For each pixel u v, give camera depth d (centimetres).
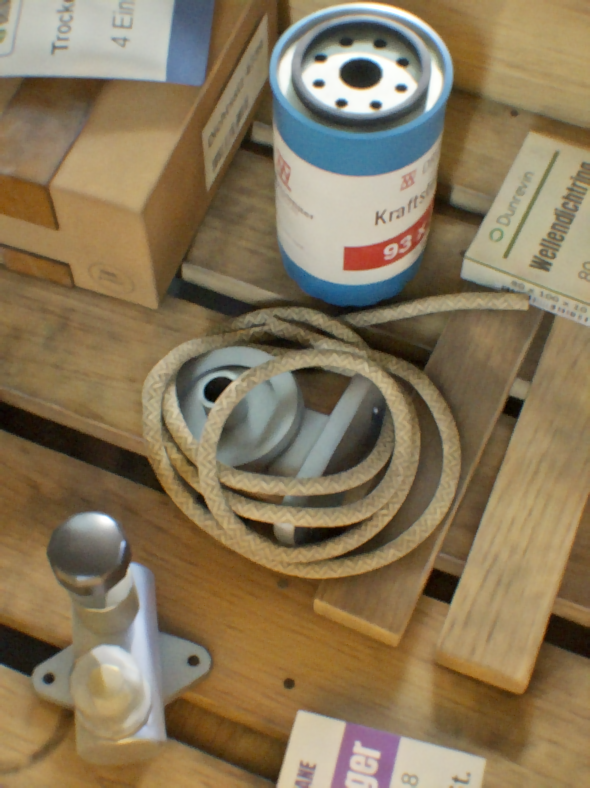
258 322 78.1
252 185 84.5
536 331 78.0
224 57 77.0
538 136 80.9
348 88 66.8
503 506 70.6
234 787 65.0
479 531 69.9
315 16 69.3
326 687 67.6
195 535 72.0
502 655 66.3
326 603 67.9
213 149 79.7
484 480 73.6
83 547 57.8
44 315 79.5
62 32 74.2
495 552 69.2
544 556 69.1
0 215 76.4
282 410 70.7
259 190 84.3
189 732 68.7
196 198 80.2
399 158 66.8
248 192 84.2
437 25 84.3
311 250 74.3
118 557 57.7
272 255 81.6
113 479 73.8
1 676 68.0
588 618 70.3
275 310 78.0
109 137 73.6
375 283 76.2
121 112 74.5
